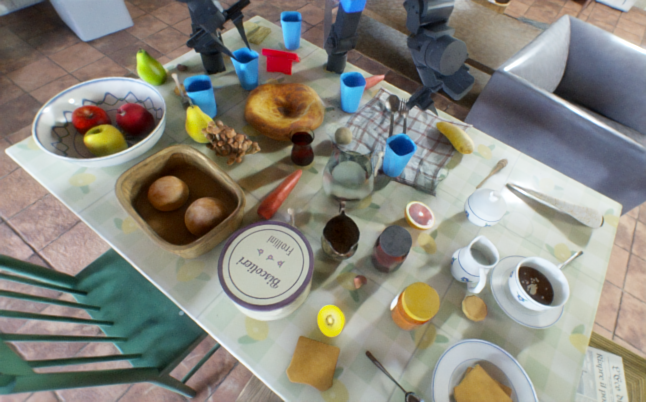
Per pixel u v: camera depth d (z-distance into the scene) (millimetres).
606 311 1500
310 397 554
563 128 1157
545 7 3088
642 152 1043
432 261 712
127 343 849
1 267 722
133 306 899
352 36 914
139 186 718
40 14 2300
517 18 2653
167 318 890
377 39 2238
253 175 791
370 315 637
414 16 584
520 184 855
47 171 743
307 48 1090
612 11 3175
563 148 1196
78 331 1255
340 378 574
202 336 885
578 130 1128
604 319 1478
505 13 2949
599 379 912
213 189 752
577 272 731
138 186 716
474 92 2022
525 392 573
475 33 1867
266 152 833
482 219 720
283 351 589
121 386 1174
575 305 688
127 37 2251
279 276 566
